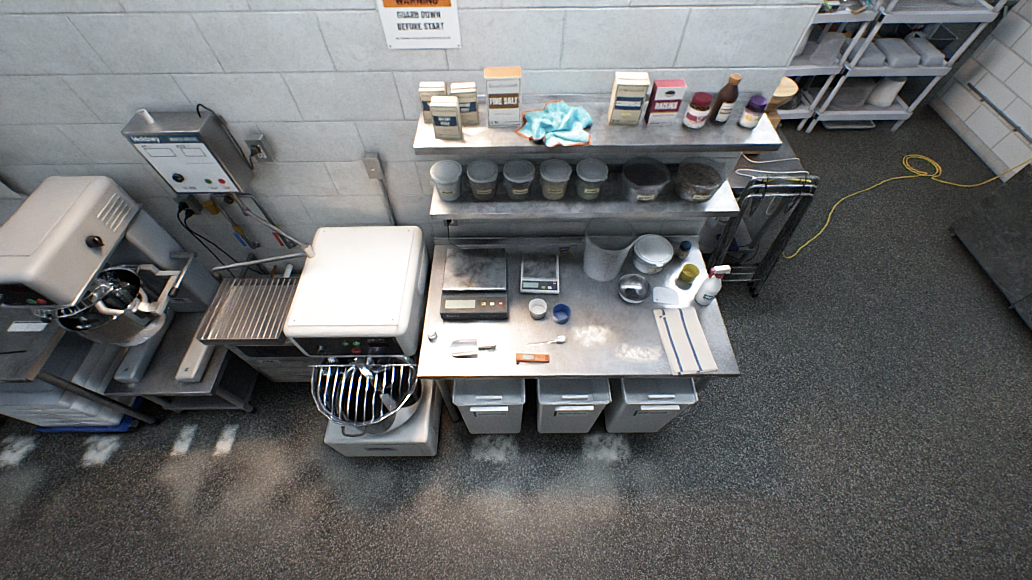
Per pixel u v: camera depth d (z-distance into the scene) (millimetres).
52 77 1538
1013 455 2476
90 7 1347
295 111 1656
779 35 1428
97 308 1865
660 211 1760
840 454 2487
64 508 2362
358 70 1521
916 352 2851
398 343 1845
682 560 2199
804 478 2416
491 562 2202
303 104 1632
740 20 1388
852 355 2843
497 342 1942
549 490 2392
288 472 2458
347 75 1537
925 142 4099
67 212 1677
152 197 2035
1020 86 3640
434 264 2200
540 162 1870
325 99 1615
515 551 2228
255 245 2313
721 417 2616
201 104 1568
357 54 1474
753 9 1361
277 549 2243
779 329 2959
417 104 1634
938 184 3768
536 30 1411
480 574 2173
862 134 4177
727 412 2633
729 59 1495
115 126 1709
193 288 2290
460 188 1790
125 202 1884
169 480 2439
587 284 2120
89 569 2200
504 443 2539
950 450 2495
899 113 4005
